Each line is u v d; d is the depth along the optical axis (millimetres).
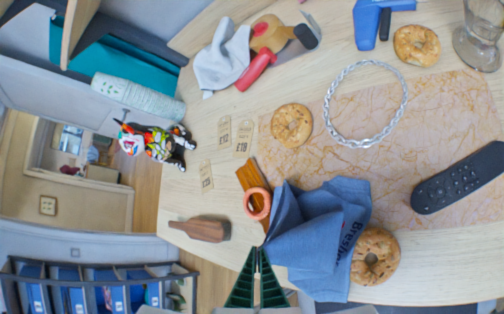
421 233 188
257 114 448
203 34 648
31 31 473
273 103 423
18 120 1865
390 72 260
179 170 628
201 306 1632
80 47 447
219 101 560
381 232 212
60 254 1145
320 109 341
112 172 4218
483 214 124
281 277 317
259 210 364
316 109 347
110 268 1422
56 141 4998
